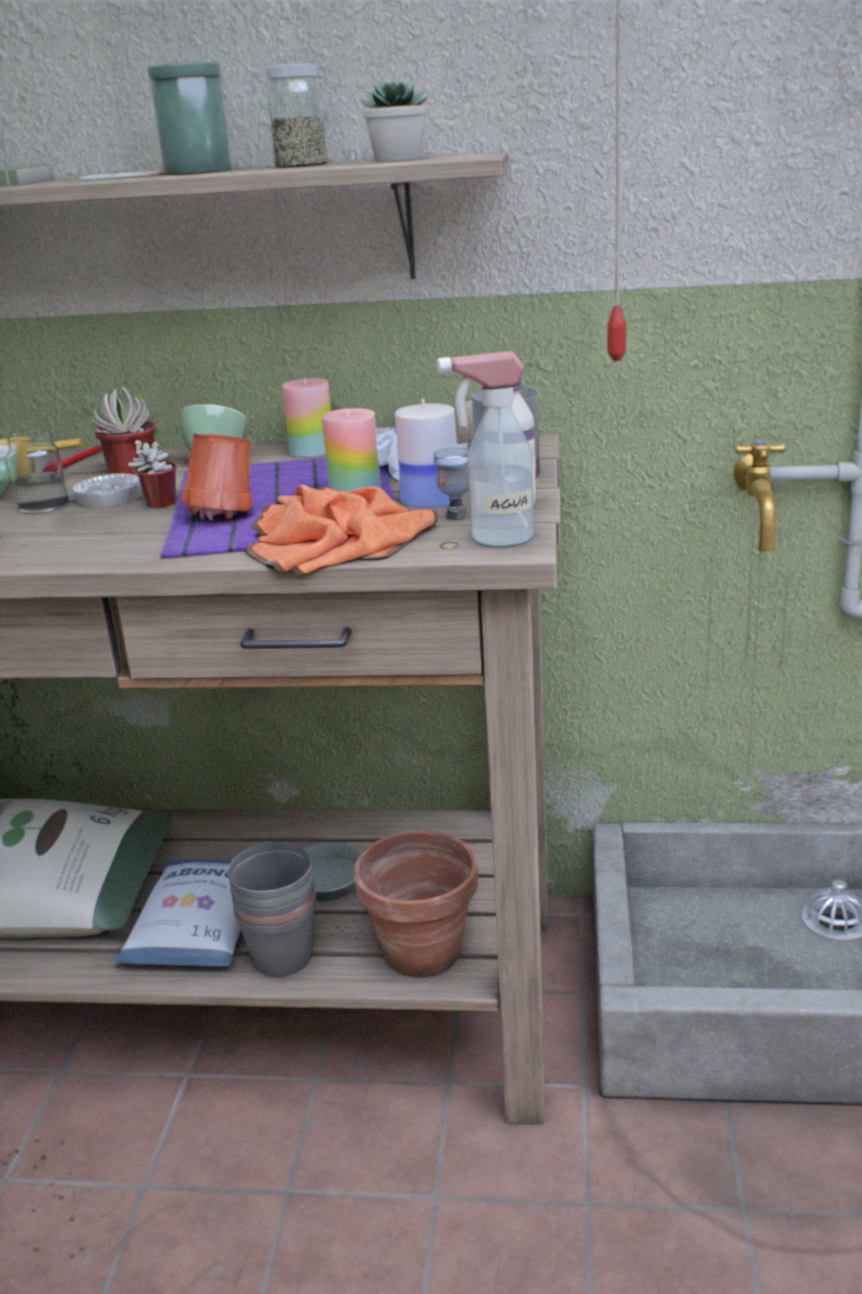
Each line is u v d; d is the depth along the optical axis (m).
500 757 1.405
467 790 2.043
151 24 1.576
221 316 1.733
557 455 1.635
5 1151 1.668
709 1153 1.592
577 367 1.715
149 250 1.703
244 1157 1.633
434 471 1.443
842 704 1.905
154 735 2.057
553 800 2.035
